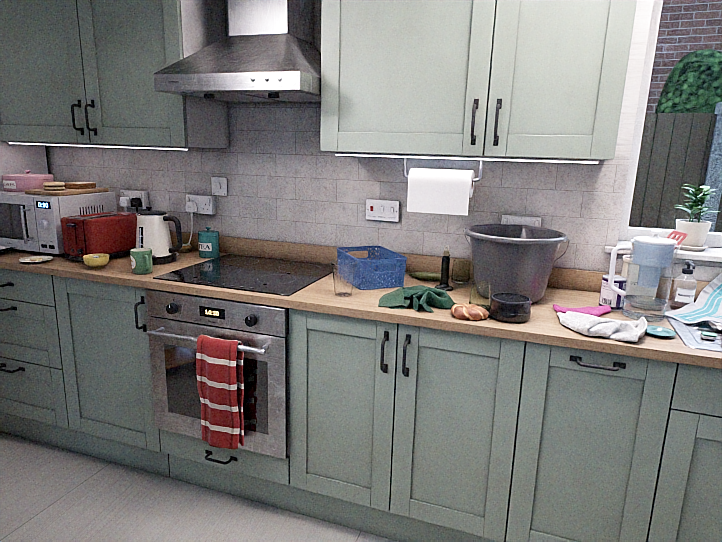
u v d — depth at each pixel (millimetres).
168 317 1984
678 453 1488
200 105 2193
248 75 1793
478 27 1666
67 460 2370
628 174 2040
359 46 1813
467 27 1684
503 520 1716
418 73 1765
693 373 1430
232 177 2450
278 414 1906
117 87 2189
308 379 1866
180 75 1883
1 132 2452
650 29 1919
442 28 1710
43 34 2259
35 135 2386
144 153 2590
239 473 2120
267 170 2381
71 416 2320
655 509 1543
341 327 1769
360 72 1831
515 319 1602
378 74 1811
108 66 2181
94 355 2203
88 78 2220
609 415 1537
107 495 2143
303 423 1906
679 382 1447
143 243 2239
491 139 1724
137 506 2083
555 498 1647
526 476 1657
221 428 1908
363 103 1850
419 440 1767
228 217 2504
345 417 1847
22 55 2322
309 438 1919
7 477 2244
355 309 1714
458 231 2144
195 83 1869
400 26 1753
